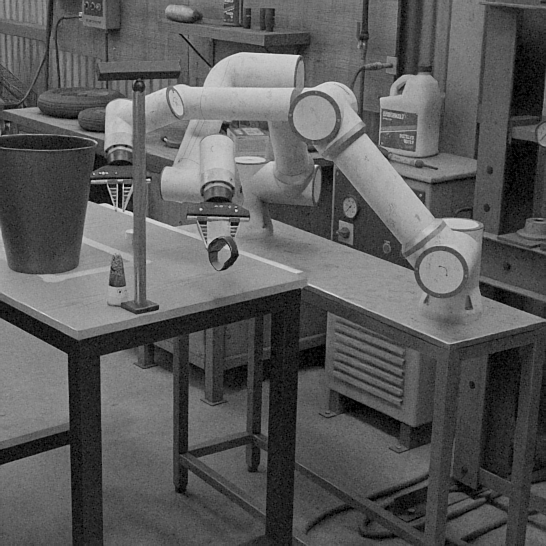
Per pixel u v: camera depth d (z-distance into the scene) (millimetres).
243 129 4275
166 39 5319
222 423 4174
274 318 2798
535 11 3320
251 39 4475
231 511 3555
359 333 4065
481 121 3358
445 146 4121
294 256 3160
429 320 2674
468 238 2605
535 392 2738
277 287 2714
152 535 3407
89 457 2492
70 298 2579
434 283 2520
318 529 3462
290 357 2812
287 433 2869
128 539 3382
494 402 3688
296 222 4406
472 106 3995
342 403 4264
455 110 4058
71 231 2739
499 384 3659
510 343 2645
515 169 3469
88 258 2884
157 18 5348
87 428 2470
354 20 4349
